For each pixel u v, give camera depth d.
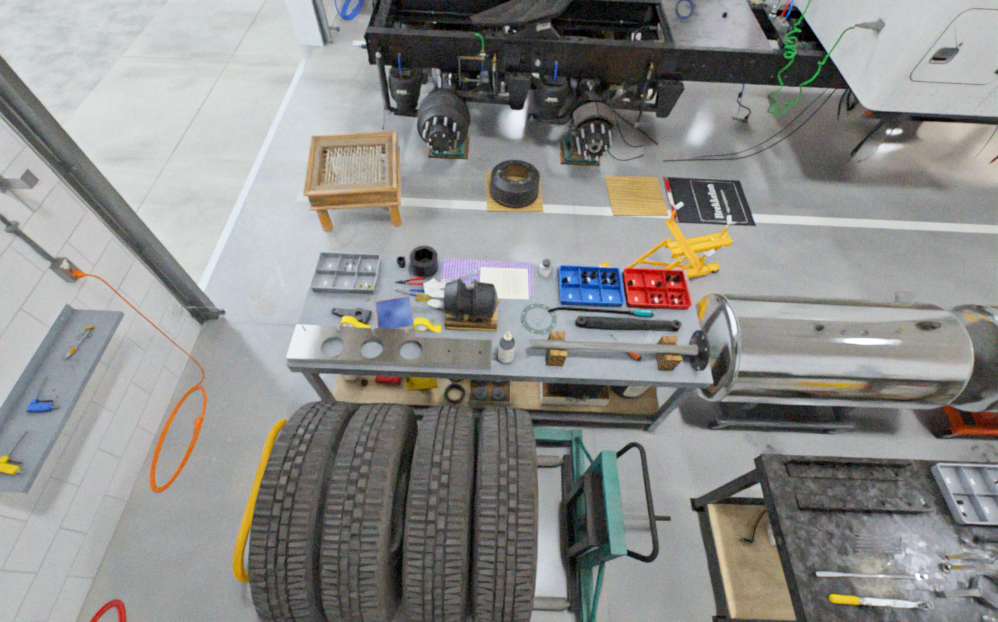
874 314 2.636
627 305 2.643
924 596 1.926
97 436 2.601
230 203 4.197
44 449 2.041
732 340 2.554
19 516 2.180
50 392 2.181
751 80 4.049
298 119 4.877
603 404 3.035
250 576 1.888
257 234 4.015
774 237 4.226
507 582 1.883
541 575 2.711
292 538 1.874
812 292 3.904
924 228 4.361
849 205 4.490
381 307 2.584
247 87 5.141
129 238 2.766
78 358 2.278
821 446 3.191
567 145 4.735
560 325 2.567
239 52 5.505
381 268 2.732
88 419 2.537
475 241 4.066
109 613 2.536
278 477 1.959
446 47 3.879
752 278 3.961
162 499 2.853
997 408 2.706
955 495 2.149
